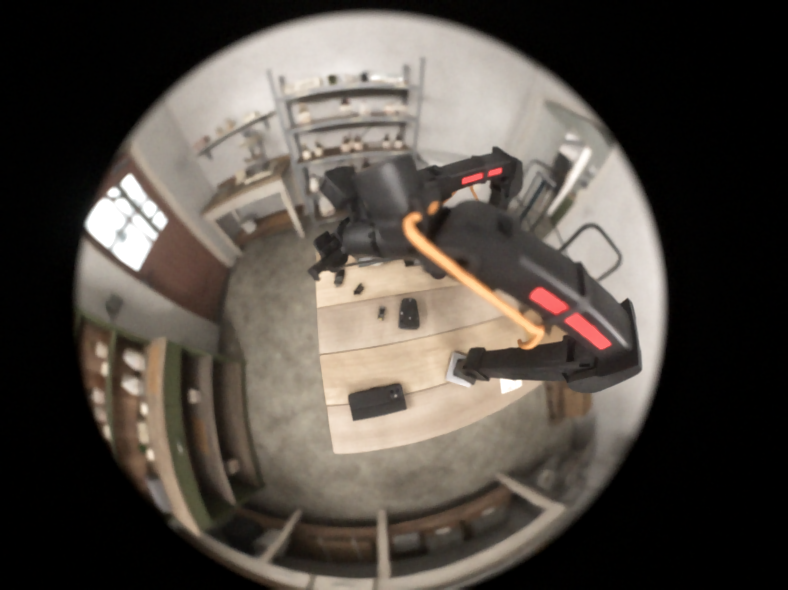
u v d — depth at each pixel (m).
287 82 0.493
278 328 1.439
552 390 0.938
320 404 1.172
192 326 1.038
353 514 0.723
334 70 0.487
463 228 0.101
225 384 1.112
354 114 0.970
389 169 0.102
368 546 0.408
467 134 1.143
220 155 0.902
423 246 0.121
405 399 0.423
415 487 0.838
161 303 0.696
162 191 0.523
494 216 0.108
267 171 1.072
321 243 0.217
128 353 0.295
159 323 0.659
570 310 0.075
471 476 0.817
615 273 0.426
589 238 0.657
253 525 0.388
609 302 0.050
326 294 0.563
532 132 0.703
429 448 0.990
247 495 0.564
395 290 0.560
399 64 0.450
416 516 0.684
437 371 0.450
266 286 1.634
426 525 0.516
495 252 0.098
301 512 0.675
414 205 0.119
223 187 1.222
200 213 1.044
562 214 1.880
